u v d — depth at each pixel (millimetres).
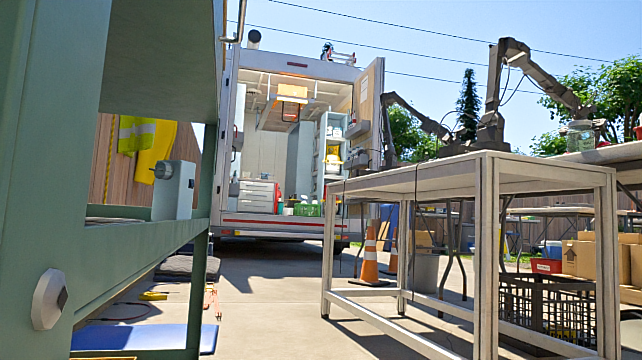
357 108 4601
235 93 3695
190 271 2701
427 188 1785
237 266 3710
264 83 5566
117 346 1278
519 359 1415
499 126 1207
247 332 1580
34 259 57
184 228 317
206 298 2179
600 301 1070
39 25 53
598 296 1076
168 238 225
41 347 61
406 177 1272
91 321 1597
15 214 51
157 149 2385
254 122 7179
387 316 1988
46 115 57
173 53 532
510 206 8406
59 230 65
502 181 1396
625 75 15585
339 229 4715
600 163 1156
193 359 874
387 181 1389
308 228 4617
